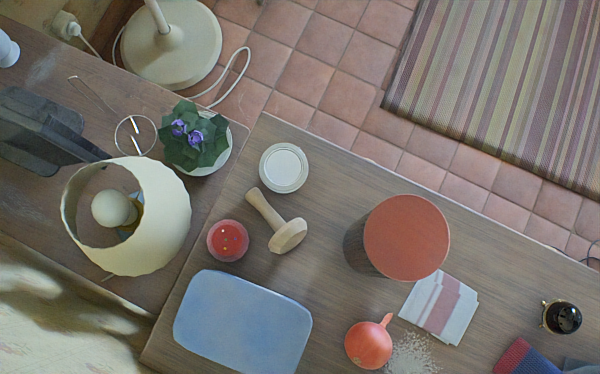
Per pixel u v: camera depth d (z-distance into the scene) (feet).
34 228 3.454
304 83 5.763
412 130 5.698
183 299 2.455
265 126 2.804
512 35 5.868
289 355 2.418
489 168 5.633
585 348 2.629
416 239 1.934
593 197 5.571
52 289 3.217
